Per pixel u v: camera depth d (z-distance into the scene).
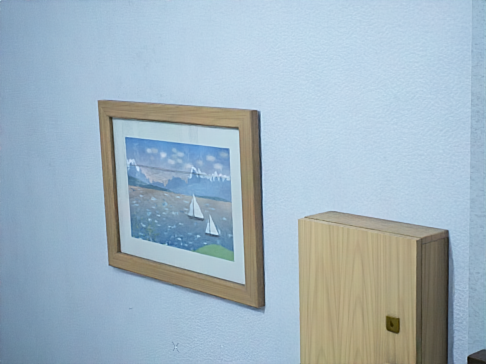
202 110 1.928
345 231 1.605
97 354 2.401
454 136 1.527
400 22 1.577
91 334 2.410
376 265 1.564
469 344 1.543
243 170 1.864
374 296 1.576
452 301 1.572
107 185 2.221
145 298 2.216
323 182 1.751
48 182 2.469
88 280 2.388
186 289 2.096
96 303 2.374
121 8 2.140
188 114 1.963
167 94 2.057
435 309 1.553
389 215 1.647
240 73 1.879
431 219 1.582
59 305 2.508
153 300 2.193
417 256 1.504
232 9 1.872
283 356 1.892
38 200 2.519
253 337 1.951
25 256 2.609
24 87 2.497
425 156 1.574
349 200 1.710
